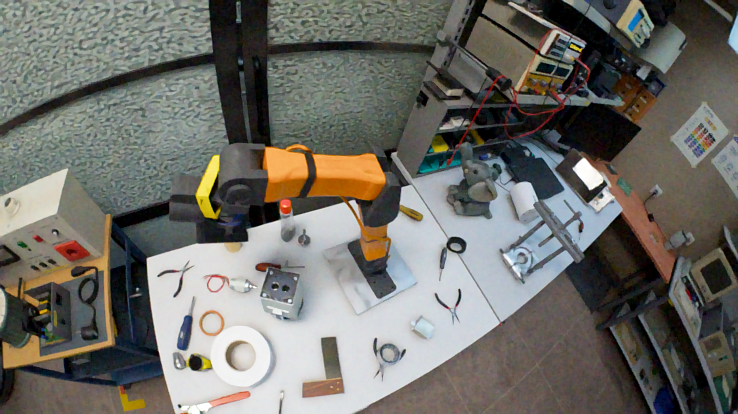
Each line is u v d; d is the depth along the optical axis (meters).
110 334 0.458
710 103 1.004
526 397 1.325
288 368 0.624
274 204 1.175
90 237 0.507
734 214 0.985
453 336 0.777
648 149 1.577
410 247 0.930
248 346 0.628
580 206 1.344
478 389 1.322
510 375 1.400
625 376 1.490
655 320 1.288
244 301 0.695
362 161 0.426
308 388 0.591
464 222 1.054
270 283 0.576
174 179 0.313
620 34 0.620
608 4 0.541
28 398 0.503
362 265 0.810
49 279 0.445
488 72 0.676
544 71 0.658
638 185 1.727
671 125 1.346
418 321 0.755
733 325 0.945
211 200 0.328
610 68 0.991
